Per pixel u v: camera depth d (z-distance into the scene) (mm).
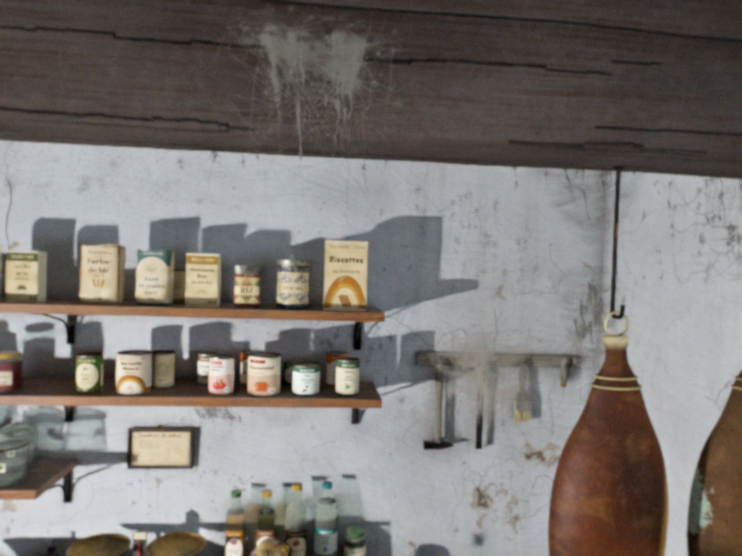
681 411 1531
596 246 1977
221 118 817
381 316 1631
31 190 1785
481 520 1957
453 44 849
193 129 822
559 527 952
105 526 1831
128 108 805
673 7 882
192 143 921
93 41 797
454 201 1922
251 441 1872
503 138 863
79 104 798
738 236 1342
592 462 930
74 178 1798
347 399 1628
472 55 852
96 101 800
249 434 1871
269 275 1867
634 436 935
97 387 1607
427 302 1921
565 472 952
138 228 1821
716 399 1399
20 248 1787
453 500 1945
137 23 803
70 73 796
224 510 1868
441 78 849
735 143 897
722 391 1380
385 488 1920
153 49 805
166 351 1730
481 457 1952
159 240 1829
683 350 1531
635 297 1771
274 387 1641
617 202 983
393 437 1919
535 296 1957
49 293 1799
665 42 882
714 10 890
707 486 977
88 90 798
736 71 896
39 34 788
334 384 1779
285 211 1866
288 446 1885
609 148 882
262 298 1866
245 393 1658
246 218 1853
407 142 863
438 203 1916
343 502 1907
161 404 1576
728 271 1371
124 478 1833
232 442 1866
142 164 1821
